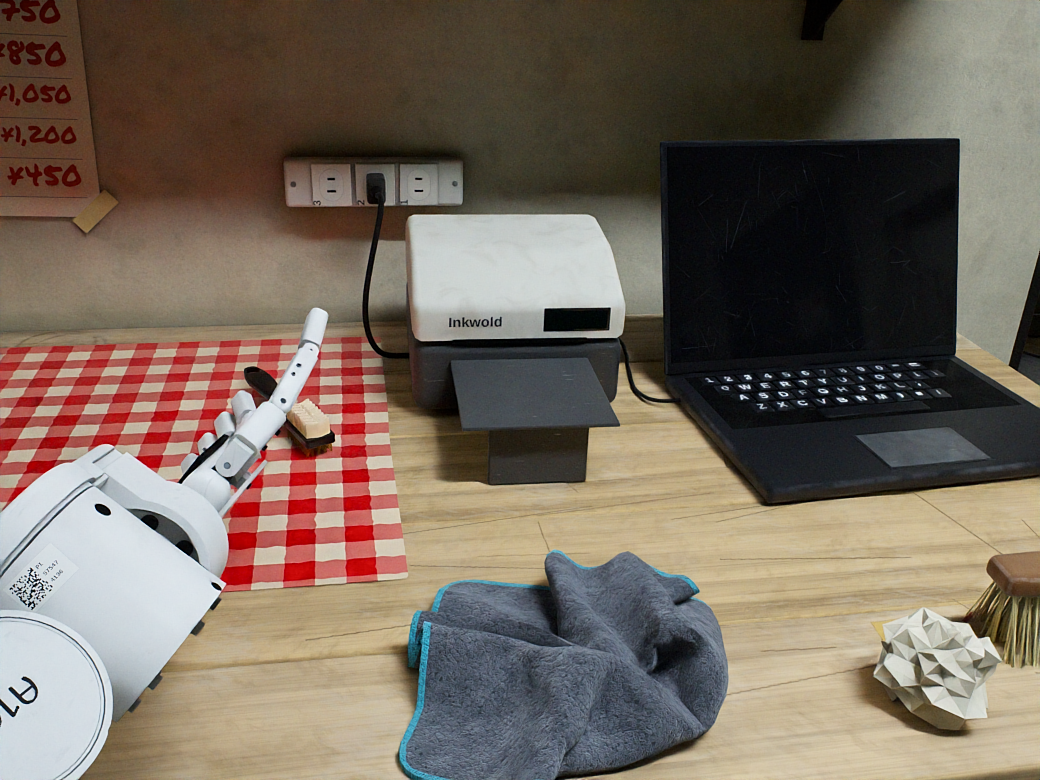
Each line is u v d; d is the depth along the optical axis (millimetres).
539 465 775
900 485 785
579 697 513
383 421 870
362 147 1015
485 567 677
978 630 635
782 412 882
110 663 413
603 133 1052
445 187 1024
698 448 848
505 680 548
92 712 378
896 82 1084
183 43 943
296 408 816
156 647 417
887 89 1085
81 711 376
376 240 945
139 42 936
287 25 952
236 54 956
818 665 598
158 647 417
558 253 890
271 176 1011
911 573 690
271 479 772
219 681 566
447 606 609
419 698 548
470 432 861
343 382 941
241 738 527
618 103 1041
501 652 557
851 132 1100
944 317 1015
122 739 524
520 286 857
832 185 966
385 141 1016
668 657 562
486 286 853
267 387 882
